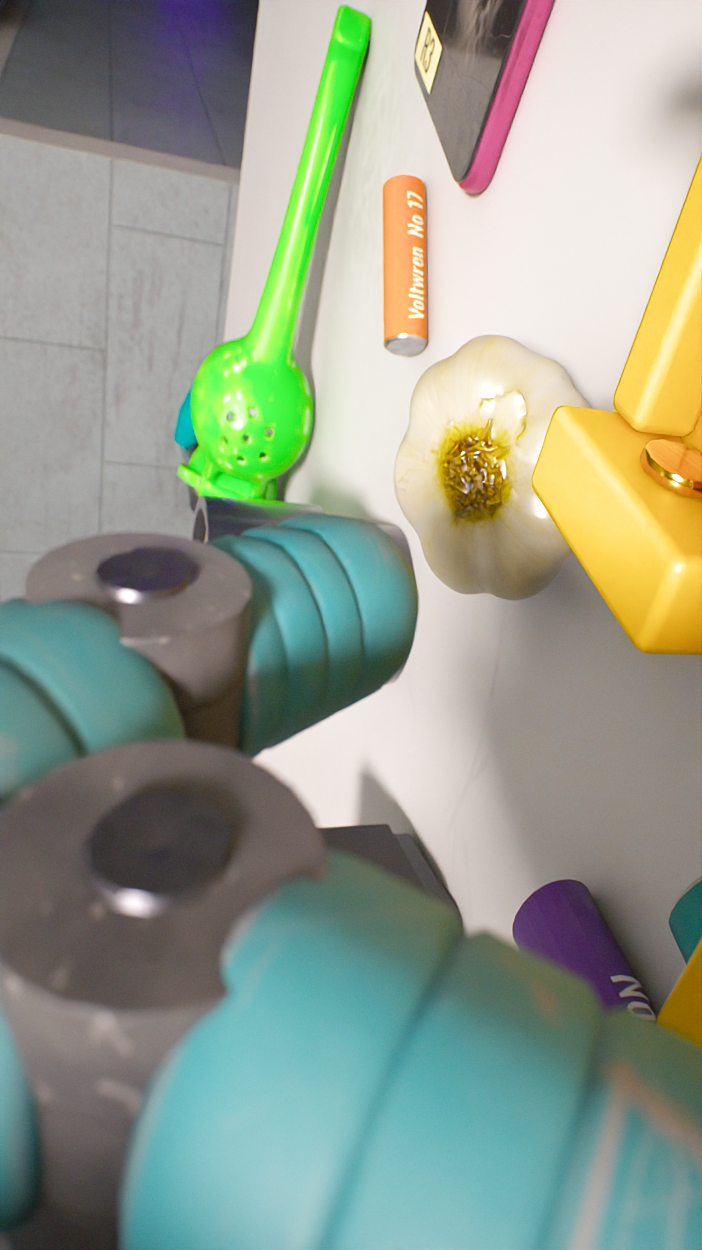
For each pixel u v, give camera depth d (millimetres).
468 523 179
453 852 250
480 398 172
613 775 176
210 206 1648
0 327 1672
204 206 1646
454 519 180
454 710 252
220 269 1717
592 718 183
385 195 281
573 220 197
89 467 1876
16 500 1876
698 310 122
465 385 174
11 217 1573
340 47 341
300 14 474
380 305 328
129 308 1714
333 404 389
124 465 1894
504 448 171
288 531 73
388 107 326
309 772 412
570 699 192
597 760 181
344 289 376
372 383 335
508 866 218
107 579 59
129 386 1800
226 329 710
